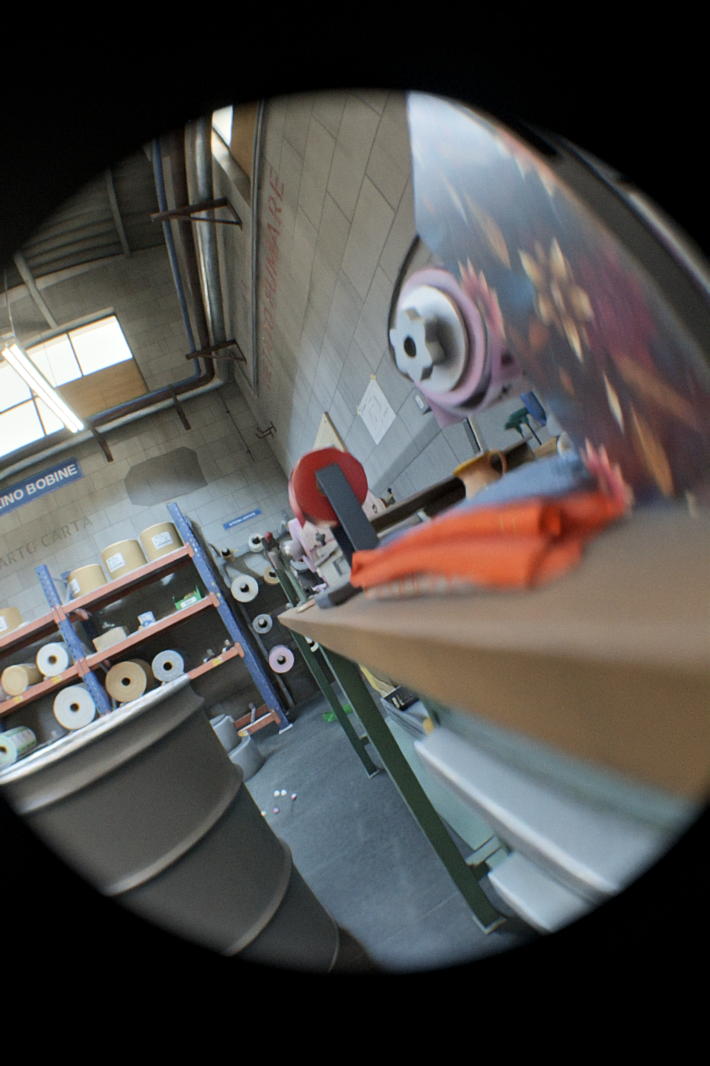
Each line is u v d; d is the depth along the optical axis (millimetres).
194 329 4257
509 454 891
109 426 3659
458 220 124
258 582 3810
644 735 64
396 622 182
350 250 1376
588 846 126
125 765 728
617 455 124
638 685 61
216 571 3780
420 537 207
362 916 967
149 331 4124
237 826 861
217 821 807
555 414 148
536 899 224
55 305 3916
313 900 952
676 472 99
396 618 190
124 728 767
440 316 336
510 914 759
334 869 1232
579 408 129
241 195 1941
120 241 4090
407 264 1163
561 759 144
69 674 2809
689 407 82
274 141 1409
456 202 117
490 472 585
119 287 4147
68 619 2924
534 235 95
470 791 198
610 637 65
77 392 3884
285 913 813
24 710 3089
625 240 76
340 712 1784
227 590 3767
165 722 848
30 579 3340
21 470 3507
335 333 1781
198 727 944
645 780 68
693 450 88
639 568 85
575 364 116
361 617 261
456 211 121
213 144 1996
